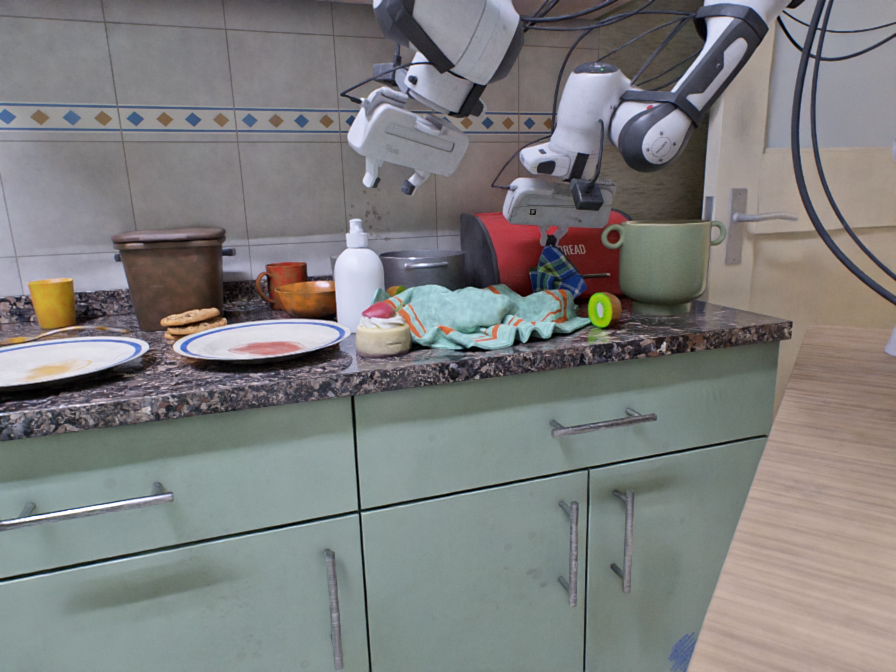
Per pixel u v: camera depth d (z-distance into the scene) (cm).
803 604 42.1
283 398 73.7
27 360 83.5
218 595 78.1
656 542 100.4
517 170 139.6
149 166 115.8
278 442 76.5
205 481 74.6
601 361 87.4
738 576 45.3
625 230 104.5
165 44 112.6
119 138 113.3
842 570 45.7
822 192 145.7
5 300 112.6
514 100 136.0
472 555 89.3
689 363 94.8
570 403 89.3
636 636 103.3
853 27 140.7
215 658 79.8
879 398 81.5
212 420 73.3
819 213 146.8
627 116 97.4
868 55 143.8
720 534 104.7
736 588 43.9
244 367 79.5
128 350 83.4
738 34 89.6
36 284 104.7
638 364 91.8
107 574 73.1
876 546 48.6
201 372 77.8
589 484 93.8
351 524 82.0
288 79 120.4
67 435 68.6
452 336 84.6
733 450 101.6
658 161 96.1
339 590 83.5
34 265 113.2
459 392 83.1
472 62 73.2
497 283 115.6
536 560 93.3
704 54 91.4
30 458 67.8
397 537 84.7
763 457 64.8
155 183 116.7
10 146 108.3
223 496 75.7
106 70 110.5
